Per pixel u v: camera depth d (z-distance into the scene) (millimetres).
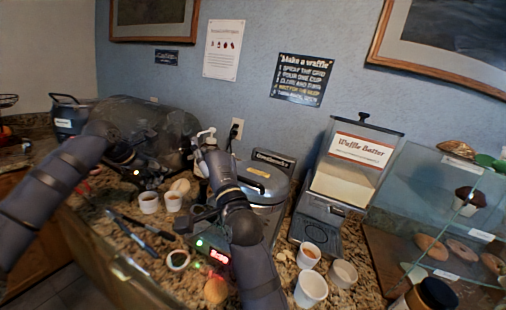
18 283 651
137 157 404
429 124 552
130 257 396
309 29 624
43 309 712
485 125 472
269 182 471
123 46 1049
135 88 1108
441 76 477
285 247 534
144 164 428
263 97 776
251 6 680
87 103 801
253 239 257
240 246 252
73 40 1034
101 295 917
